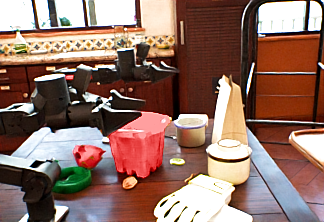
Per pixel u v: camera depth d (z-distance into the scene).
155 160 0.983
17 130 0.675
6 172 0.719
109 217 0.780
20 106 0.718
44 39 3.133
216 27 2.656
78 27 3.213
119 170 0.995
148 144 0.929
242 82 1.445
